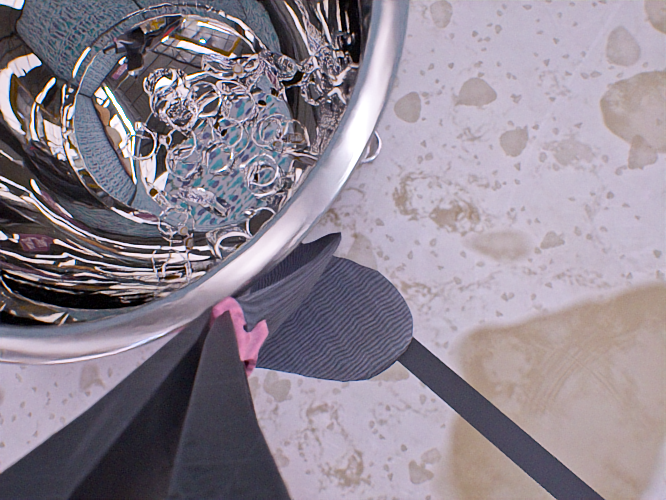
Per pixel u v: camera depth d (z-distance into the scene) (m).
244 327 0.107
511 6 0.249
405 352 0.231
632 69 0.233
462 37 0.251
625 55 0.235
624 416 0.210
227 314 0.101
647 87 0.231
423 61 0.253
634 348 0.214
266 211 0.250
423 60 0.253
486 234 0.233
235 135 0.262
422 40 0.255
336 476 0.227
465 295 0.230
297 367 0.235
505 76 0.244
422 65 0.253
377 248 0.241
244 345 0.101
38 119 0.243
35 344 0.128
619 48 0.236
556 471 0.211
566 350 0.218
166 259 0.242
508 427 0.217
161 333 0.123
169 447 0.081
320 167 0.121
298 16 0.233
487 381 0.222
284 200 0.246
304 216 0.120
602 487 0.207
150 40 0.262
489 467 0.216
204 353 0.086
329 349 0.234
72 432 0.069
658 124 0.227
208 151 0.263
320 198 0.120
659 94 0.229
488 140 0.240
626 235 0.222
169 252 0.247
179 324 0.122
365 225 0.244
